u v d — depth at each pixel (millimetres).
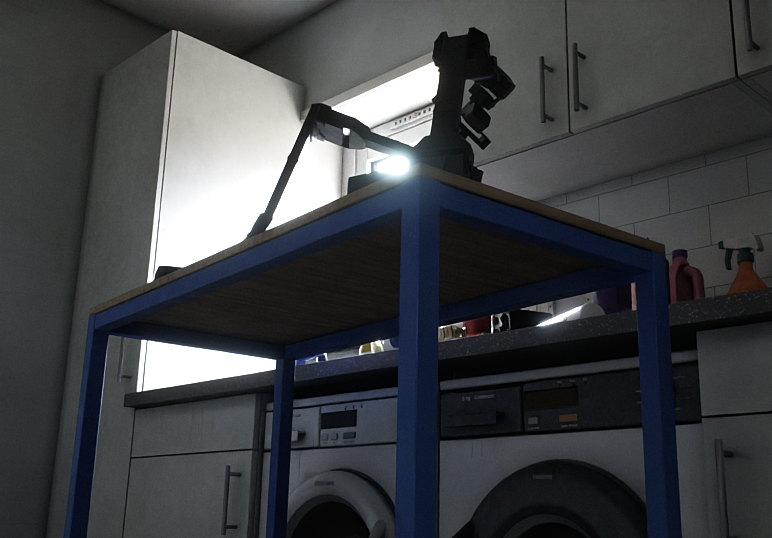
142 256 2946
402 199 1095
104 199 3226
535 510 1674
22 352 3076
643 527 1531
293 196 3380
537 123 2214
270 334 1984
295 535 2169
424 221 1068
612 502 1568
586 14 2176
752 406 1445
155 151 3032
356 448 2104
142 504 2640
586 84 2133
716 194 2195
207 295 1665
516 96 2281
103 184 3257
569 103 2164
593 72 2125
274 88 3407
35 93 3273
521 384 1847
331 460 2156
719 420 1478
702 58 1928
